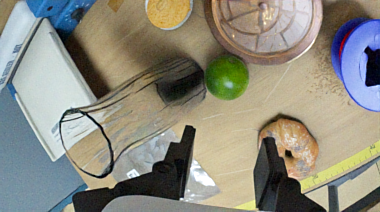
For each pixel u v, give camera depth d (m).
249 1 0.300
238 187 0.409
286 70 0.322
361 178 1.116
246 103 0.359
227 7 0.314
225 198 0.426
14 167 0.538
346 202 1.189
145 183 0.124
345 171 0.326
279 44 0.305
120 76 0.431
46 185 0.586
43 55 0.394
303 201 0.118
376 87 0.209
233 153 0.392
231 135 0.384
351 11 0.261
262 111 0.353
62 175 0.639
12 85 0.486
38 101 0.439
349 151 0.316
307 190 0.361
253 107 0.357
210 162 0.414
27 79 0.436
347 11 0.263
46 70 0.402
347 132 0.310
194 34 0.357
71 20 0.396
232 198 0.421
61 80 0.392
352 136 0.308
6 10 0.429
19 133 0.594
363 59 0.208
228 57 0.313
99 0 0.401
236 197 0.417
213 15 0.319
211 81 0.312
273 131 0.333
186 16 0.342
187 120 0.406
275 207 0.109
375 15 0.247
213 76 0.309
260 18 0.302
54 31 0.373
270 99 0.343
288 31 0.295
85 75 0.465
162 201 0.098
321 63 0.300
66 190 0.625
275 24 0.297
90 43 0.436
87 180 0.572
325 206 1.250
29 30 0.355
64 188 0.624
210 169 0.419
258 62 0.316
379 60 0.251
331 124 0.317
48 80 0.407
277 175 0.129
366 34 0.198
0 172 0.499
